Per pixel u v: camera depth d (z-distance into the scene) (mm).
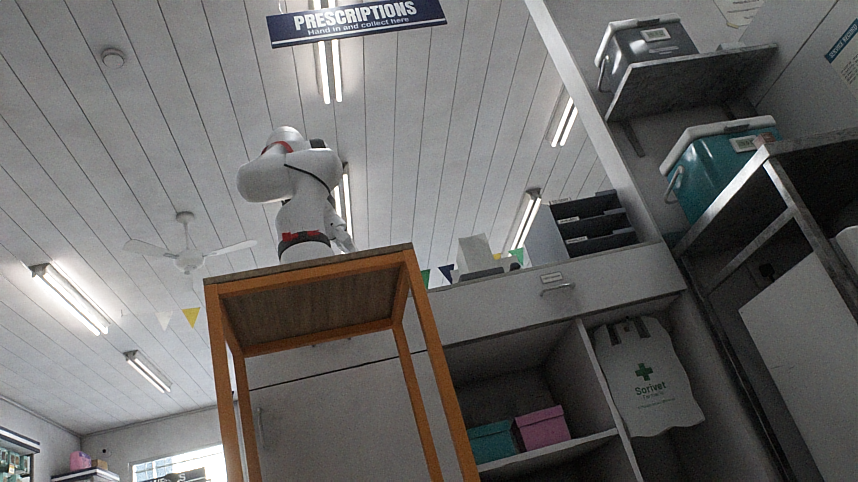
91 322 5542
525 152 5069
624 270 1866
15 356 5865
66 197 4096
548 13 2424
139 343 6317
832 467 1493
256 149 4177
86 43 3115
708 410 1841
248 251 5299
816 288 1439
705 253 1951
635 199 2070
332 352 1689
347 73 3784
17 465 5789
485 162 5046
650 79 2033
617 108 2131
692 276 1878
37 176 3845
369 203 5134
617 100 2090
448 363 1864
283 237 1379
